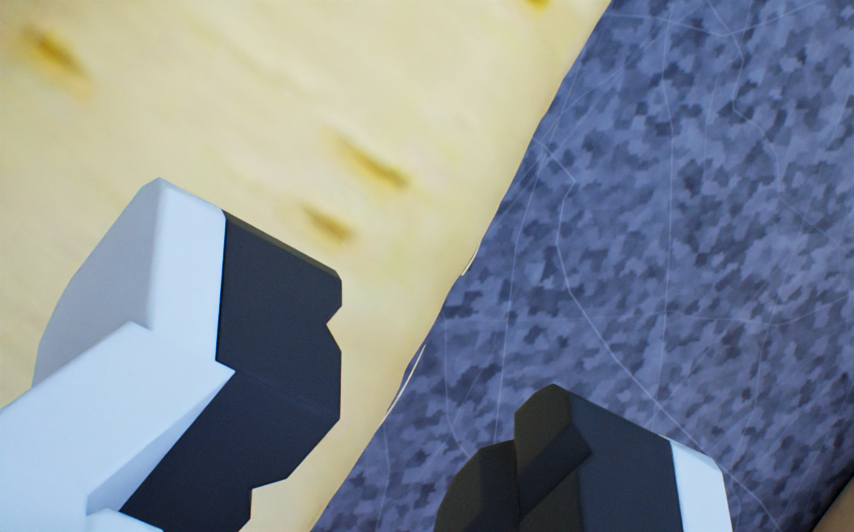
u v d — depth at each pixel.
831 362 0.316
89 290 0.150
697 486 0.160
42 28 0.185
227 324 0.140
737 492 0.321
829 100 0.288
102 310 0.145
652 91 0.271
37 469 0.119
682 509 0.157
